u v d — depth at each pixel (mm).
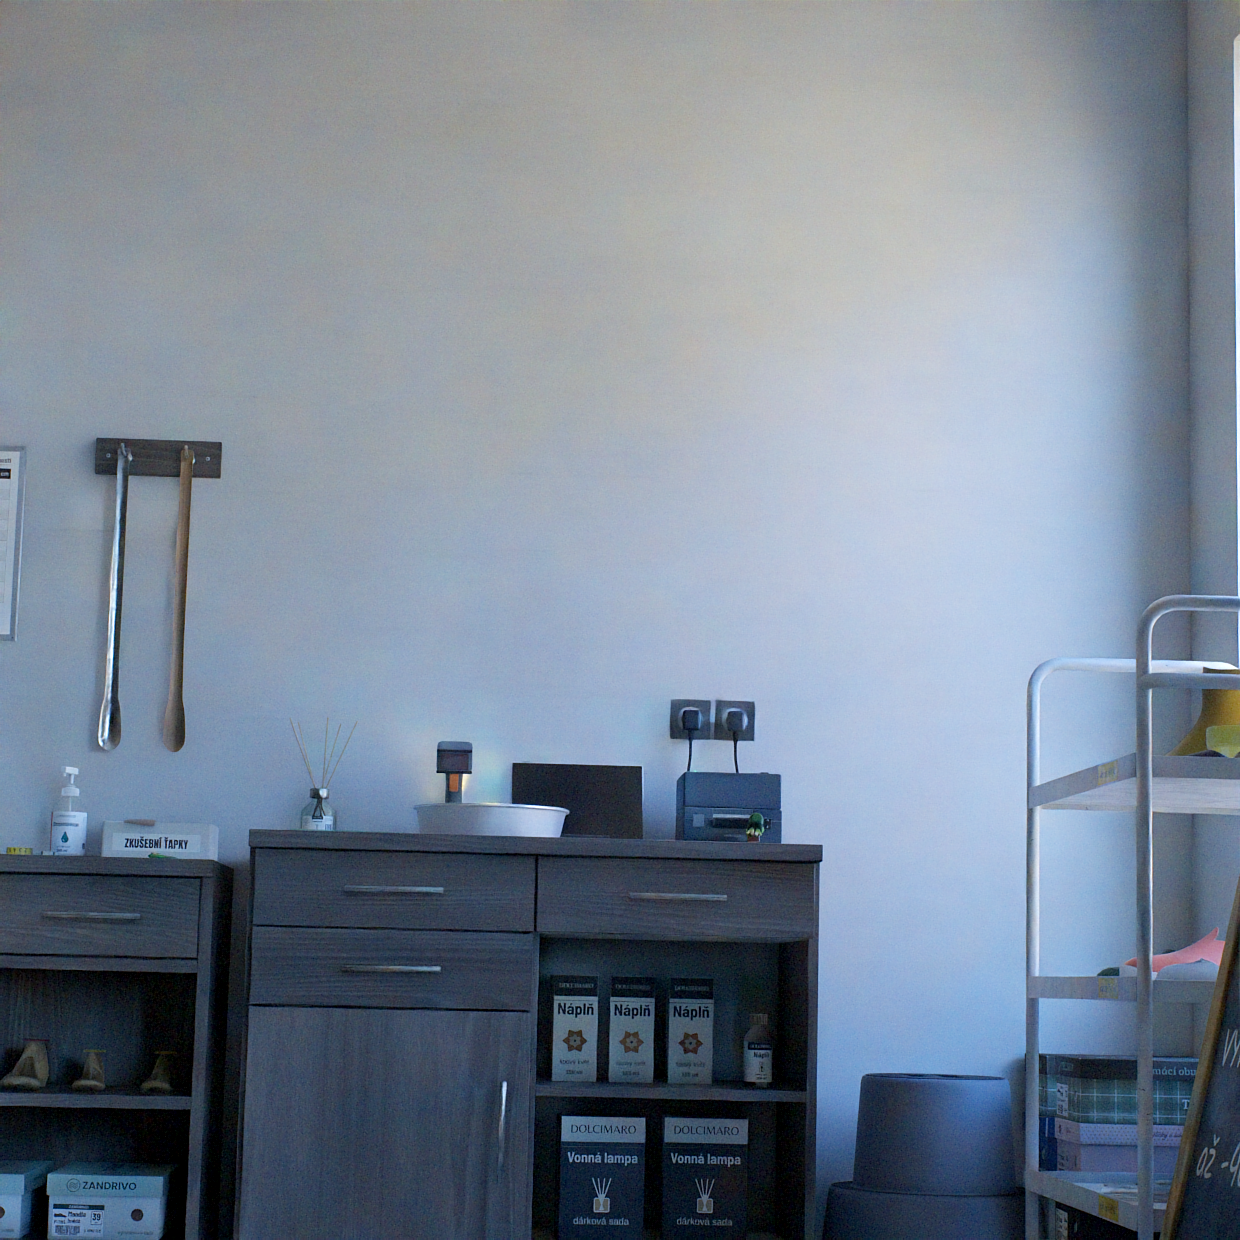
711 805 4767
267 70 5166
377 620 5031
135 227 5109
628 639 5052
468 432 5090
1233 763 3766
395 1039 4459
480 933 4491
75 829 4842
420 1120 4443
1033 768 4482
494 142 5171
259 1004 4474
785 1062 4814
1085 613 5108
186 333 5086
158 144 5133
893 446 5132
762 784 4777
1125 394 5172
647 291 5147
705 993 4737
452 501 5070
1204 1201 3470
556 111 5186
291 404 5078
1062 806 4471
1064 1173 4388
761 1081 4577
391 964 4475
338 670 5013
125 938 4550
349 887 4446
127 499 5036
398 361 5101
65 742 4967
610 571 5068
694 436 5113
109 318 5082
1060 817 5051
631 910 4510
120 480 4981
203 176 5130
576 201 5164
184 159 5132
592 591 5061
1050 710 5078
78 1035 4883
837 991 4983
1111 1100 4472
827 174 5199
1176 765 3762
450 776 4852
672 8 5228
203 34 5168
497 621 5043
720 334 5143
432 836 4489
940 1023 4985
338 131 5157
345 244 5127
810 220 5185
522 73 5193
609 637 5050
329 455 5069
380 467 5071
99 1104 4511
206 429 5062
